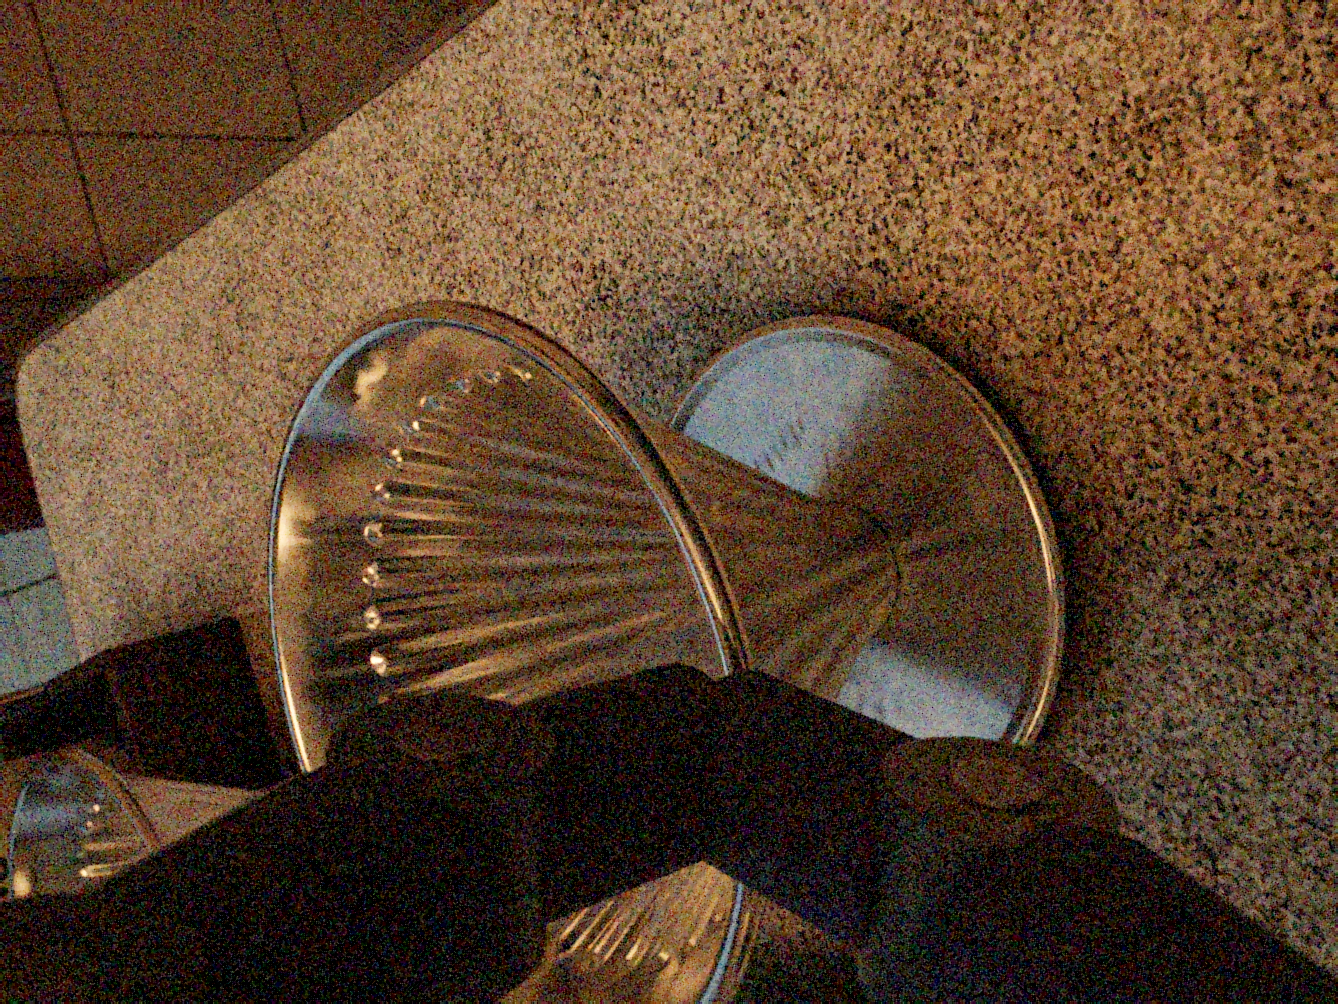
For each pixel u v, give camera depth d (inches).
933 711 10.20
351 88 37.28
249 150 34.94
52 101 31.96
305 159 15.61
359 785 4.19
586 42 12.06
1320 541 8.37
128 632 21.59
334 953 3.68
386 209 14.67
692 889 8.72
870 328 9.86
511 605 10.28
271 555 9.69
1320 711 8.56
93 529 21.85
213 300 17.76
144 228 32.79
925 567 10.11
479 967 4.29
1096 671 9.56
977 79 9.43
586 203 12.42
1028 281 9.40
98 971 3.29
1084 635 9.57
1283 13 8.04
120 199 32.54
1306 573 8.46
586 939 9.02
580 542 10.29
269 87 35.65
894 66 9.87
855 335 9.94
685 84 11.31
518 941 4.54
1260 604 8.68
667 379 12.06
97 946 3.38
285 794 4.18
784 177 10.74
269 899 3.66
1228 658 8.89
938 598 10.05
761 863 4.86
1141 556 9.17
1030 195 9.29
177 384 18.91
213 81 34.65
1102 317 9.07
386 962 3.82
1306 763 8.68
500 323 7.39
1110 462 9.21
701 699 5.14
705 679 5.31
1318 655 8.50
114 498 21.07
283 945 3.59
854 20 10.05
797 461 10.79
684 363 11.88
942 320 9.93
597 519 10.25
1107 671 9.50
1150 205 8.73
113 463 20.87
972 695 9.89
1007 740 9.65
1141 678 9.33
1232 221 8.40
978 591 9.72
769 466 10.99
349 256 15.34
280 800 4.13
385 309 15.02
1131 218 8.83
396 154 14.36
